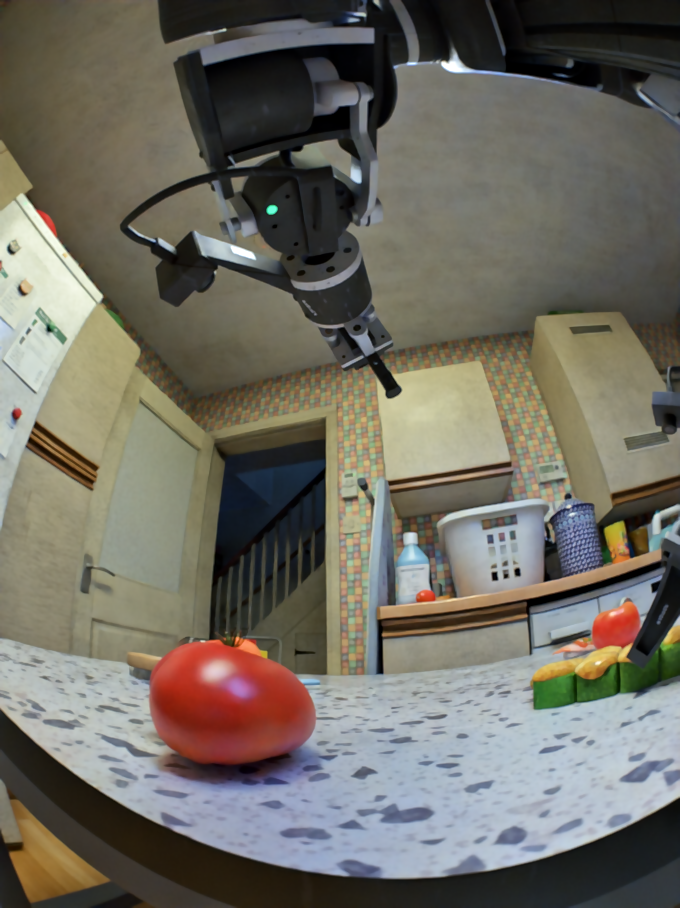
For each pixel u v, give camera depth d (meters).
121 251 1.396
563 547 0.931
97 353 1.211
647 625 0.138
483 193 1.205
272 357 2.190
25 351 0.650
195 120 0.089
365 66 0.084
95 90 0.533
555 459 1.535
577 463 1.346
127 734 0.132
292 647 2.590
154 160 0.998
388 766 0.129
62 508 0.981
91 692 0.202
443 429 1.439
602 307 1.665
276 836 0.059
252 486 3.887
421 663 0.835
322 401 2.119
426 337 2.047
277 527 3.134
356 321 0.253
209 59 0.057
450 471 1.340
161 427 1.778
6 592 0.671
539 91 0.629
